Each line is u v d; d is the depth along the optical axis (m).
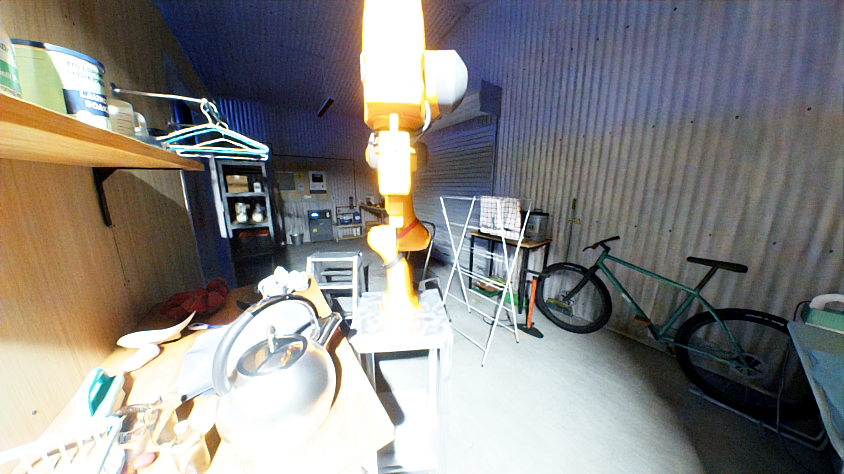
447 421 0.923
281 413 0.362
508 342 2.012
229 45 3.190
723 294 1.560
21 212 0.405
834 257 1.153
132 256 0.768
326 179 5.601
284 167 5.018
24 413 0.356
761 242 1.387
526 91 2.626
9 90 0.255
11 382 0.345
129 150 0.377
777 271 1.338
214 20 2.801
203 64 3.461
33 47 0.311
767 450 1.069
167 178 1.136
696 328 1.441
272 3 2.707
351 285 1.933
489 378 1.624
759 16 1.257
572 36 2.152
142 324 0.732
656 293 1.880
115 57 0.764
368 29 0.279
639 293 1.971
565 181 2.384
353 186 6.051
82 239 0.557
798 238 1.261
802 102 1.181
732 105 1.416
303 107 5.034
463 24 3.252
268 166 4.884
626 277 2.047
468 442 1.199
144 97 0.965
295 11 2.861
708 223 1.584
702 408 1.340
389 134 0.253
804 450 1.042
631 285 2.018
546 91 2.429
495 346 1.961
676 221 1.725
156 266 0.924
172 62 1.346
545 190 2.576
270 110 4.725
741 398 1.386
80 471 0.323
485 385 1.565
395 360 1.793
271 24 2.979
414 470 0.966
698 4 1.468
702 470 1.018
